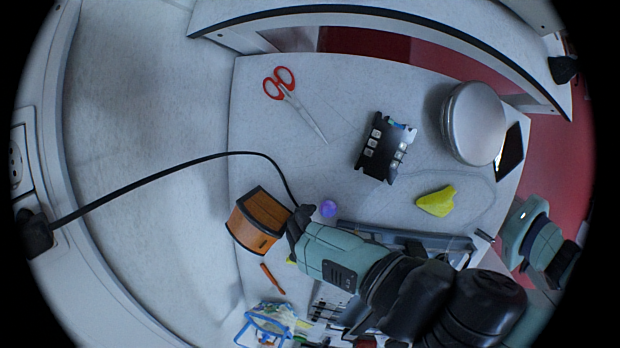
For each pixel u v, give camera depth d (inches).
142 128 7.01
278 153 13.95
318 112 12.24
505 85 21.04
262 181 15.07
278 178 14.48
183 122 10.12
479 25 3.01
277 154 14.00
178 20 6.59
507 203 7.90
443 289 2.42
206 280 13.73
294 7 5.69
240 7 6.22
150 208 8.08
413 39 29.26
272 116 13.39
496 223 8.62
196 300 11.74
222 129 14.49
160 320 6.52
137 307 3.75
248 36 9.90
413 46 29.83
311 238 6.43
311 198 13.97
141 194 7.38
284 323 15.44
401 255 4.66
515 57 2.45
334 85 11.43
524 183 22.39
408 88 9.85
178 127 9.78
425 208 10.26
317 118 12.37
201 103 11.35
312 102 12.20
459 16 3.35
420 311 2.51
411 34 6.00
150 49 5.79
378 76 10.34
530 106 4.26
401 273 3.63
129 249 5.98
